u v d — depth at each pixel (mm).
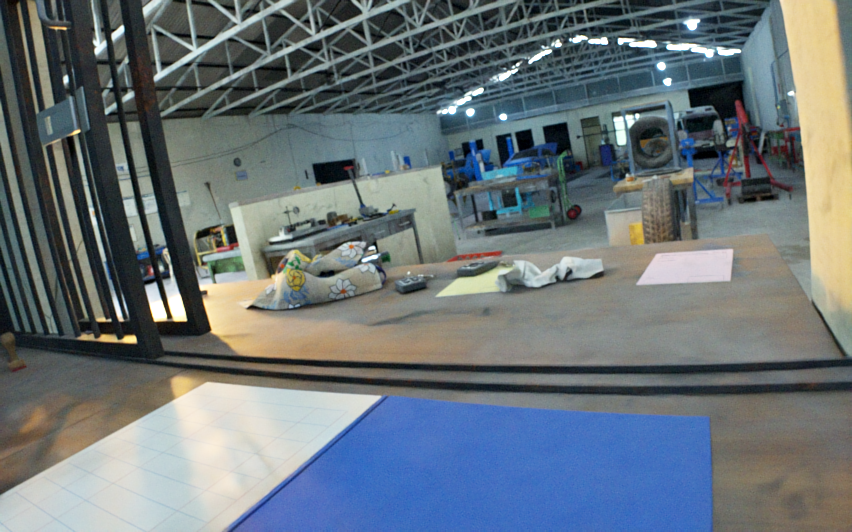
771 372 293
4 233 859
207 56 10948
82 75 551
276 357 528
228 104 13096
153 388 513
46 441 403
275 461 293
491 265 781
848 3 227
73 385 575
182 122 13152
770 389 271
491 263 781
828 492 180
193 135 13474
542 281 633
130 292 606
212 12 9410
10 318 988
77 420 447
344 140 19466
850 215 263
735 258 566
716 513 191
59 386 581
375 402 355
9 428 451
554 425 288
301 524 230
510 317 531
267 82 13932
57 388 573
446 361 444
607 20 11368
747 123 6601
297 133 17214
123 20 636
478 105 25084
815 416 234
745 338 351
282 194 4187
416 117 24389
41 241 930
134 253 615
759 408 258
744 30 14099
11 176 876
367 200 5220
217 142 14216
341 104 18695
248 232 3844
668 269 581
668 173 4471
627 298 511
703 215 6198
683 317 424
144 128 664
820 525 165
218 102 13241
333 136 18902
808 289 2886
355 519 230
